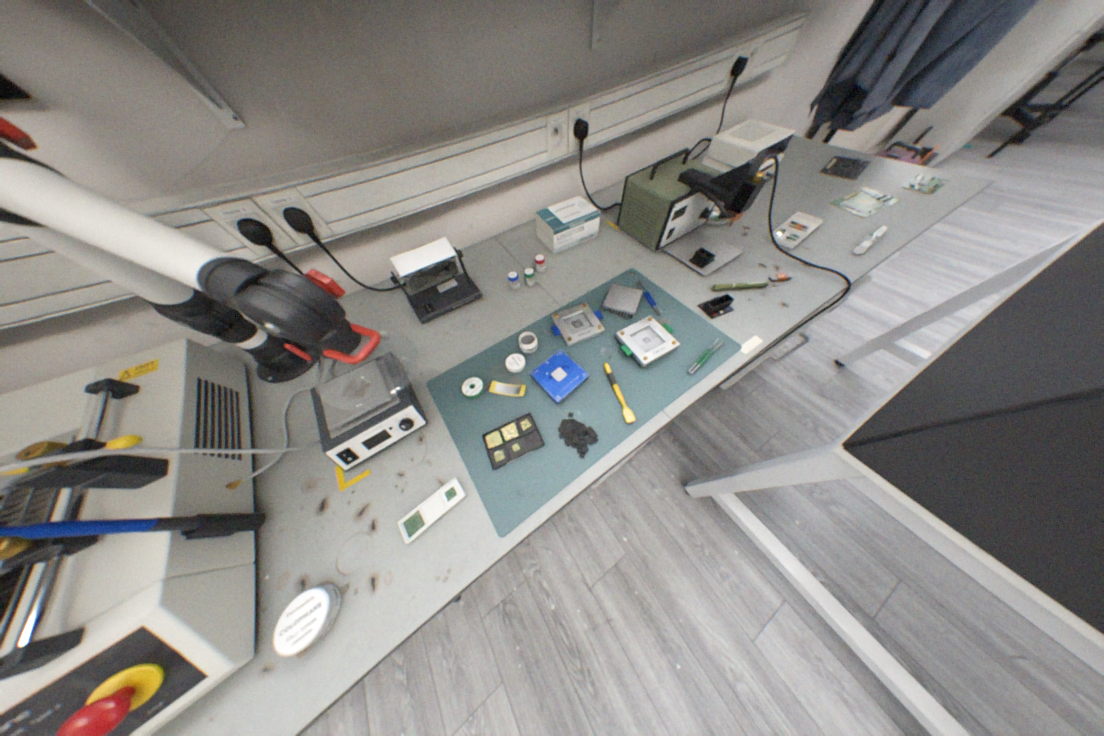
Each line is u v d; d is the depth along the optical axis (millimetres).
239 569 375
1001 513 374
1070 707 862
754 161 534
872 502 1104
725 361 548
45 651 279
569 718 842
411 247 709
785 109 1243
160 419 416
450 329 625
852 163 911
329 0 424
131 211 258
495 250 777
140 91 400
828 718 837
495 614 962
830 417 1284
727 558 1019
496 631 941
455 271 643
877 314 1586
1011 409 325
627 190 711
